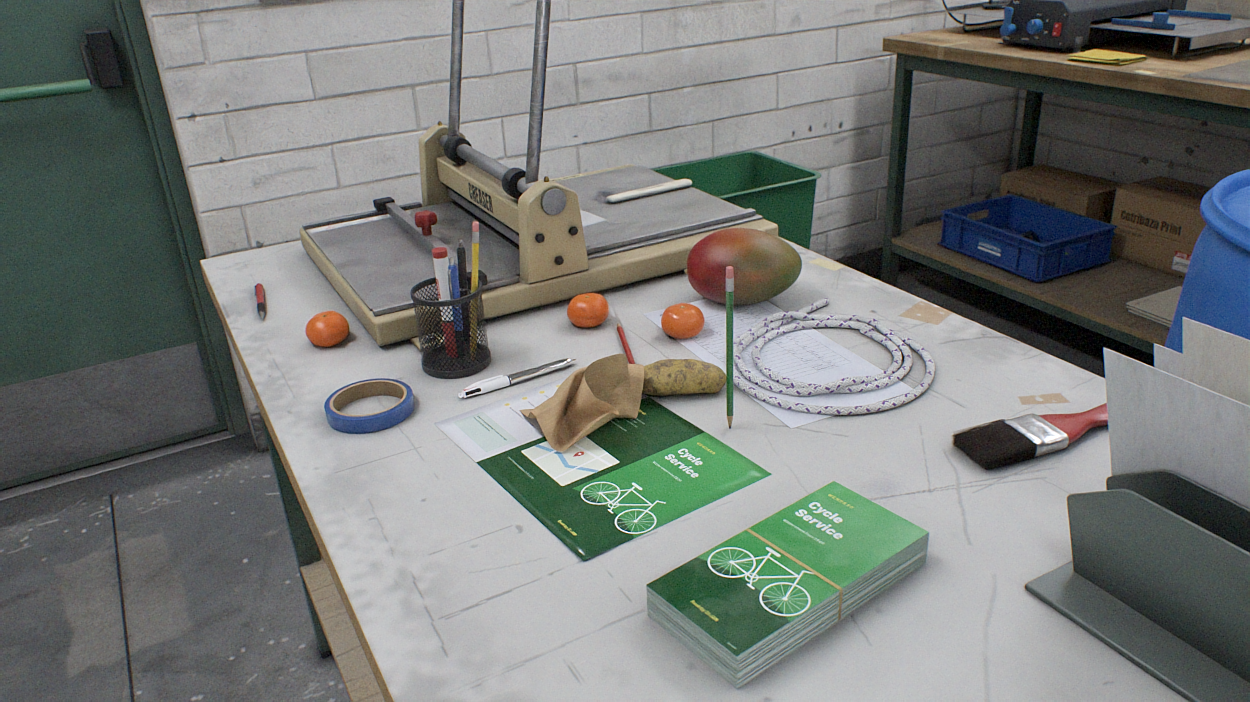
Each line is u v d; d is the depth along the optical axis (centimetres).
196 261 242.2
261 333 125.8
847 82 304.6
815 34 291.9
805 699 65.1
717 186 290.2
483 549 81.9
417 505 88.3
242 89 221.0
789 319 119.8
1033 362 107.4
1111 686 64.8
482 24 242.1
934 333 115.4
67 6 213.3
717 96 283.3
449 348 114.5
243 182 228.5
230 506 232.9
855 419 98.2
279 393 110.1
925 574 76.0
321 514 87.8
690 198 154.3
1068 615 70.5
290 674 181.0
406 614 74.9
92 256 234.0
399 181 246.5
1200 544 60.4
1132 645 67.2
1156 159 304.2
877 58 307.0
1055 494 84.8
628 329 121.0
